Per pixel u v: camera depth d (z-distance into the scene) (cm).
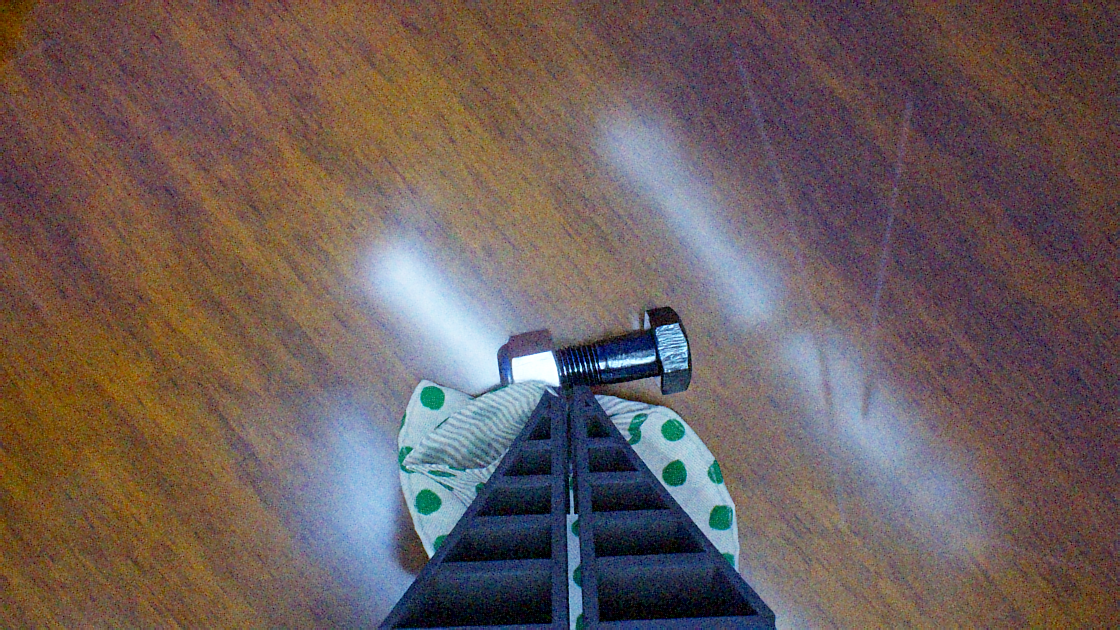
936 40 23.7
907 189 23.5
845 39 23.6
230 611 22.4
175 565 22.4
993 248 23.5
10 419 22.3
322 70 23.0
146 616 22.3
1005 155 23.6
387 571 22.6
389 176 23.0
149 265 22.6
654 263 23.2
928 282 23.4
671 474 22.7
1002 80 23.7
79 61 22.7
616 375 21.3
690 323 23.1
